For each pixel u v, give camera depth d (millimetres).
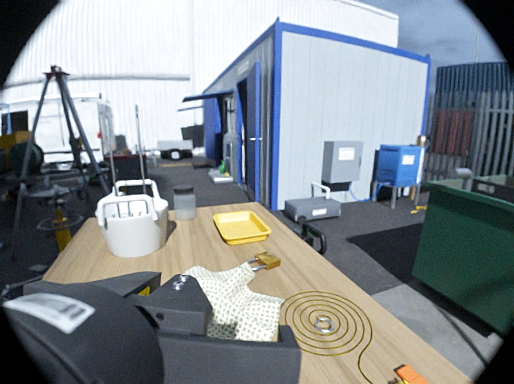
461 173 1362
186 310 90
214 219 763
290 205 3214
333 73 3407
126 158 4979
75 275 498
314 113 3470
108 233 557
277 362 79
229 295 419
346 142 3493
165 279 505
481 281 1310
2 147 3210
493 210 1235
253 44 3742
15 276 1801
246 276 456
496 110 3823
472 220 1358
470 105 4289
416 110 4146
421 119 4253
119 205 672
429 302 1667
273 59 3115
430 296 1730
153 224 587
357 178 3740
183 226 782
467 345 1249
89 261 558
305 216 3150
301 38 3113
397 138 4154
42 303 54
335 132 3669
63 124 5978
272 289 481
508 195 1441
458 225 1446
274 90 3179
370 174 4141
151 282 152
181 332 87
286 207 3334
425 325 1454
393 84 3828
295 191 3704
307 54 3201
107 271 522
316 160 3689
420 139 3973
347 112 3658
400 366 306
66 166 6370
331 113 3566
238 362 79
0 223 2883
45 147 5931
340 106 3588
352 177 3700
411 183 3794
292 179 3624
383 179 3896
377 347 341
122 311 71
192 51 9110
